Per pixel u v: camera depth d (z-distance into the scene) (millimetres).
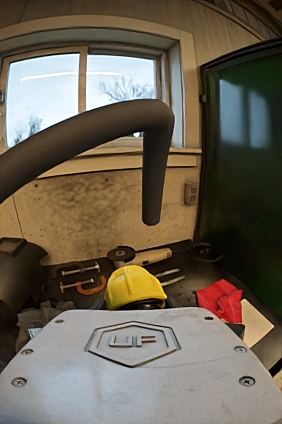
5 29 278
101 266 745
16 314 404
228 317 434
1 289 387
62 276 668
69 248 773
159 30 505
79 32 452
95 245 811
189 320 78
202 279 642
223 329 63
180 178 837
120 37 540
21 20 292
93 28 440
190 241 929
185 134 746
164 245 903
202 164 831
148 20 478
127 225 831
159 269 721
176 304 135
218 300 512
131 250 730
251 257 605
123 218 811
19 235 669
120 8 412
